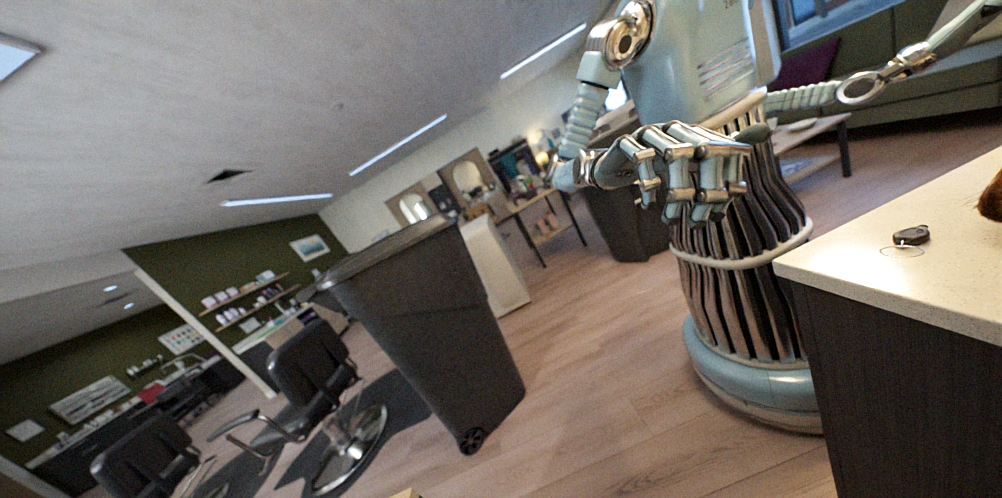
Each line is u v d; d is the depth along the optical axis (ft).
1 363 14.285
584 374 4.421
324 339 5.339
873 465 1.361
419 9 6.886
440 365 3.763
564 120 20.355
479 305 4.043
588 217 11.505
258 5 4.694
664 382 3.628
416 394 6.377
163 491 5.968
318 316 14.724
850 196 4.848
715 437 2.840
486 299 4.114
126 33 4.047
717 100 1.898
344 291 3.068
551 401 4.290
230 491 6.853
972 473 0.966
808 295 1.204
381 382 7.855
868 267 0.997
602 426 3.539
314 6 5.271
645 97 2.137
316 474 5.516
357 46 6.908
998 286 0.763
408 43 7.923
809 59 7.073
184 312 10.732
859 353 1.124
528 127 20.676
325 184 15.999
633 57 1.954
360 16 6.089
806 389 2.284
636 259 6.420
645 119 2.262
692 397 3.290
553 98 20.189
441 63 10.093
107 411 16.603
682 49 1.771
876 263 0.995
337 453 5.663
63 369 16.056
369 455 5.342
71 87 4.309
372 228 22.198
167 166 7.205
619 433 3.358
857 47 6.446
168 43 4.480
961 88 4.474
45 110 4.410
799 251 1.218
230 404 15.063
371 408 6.688
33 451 14.031
